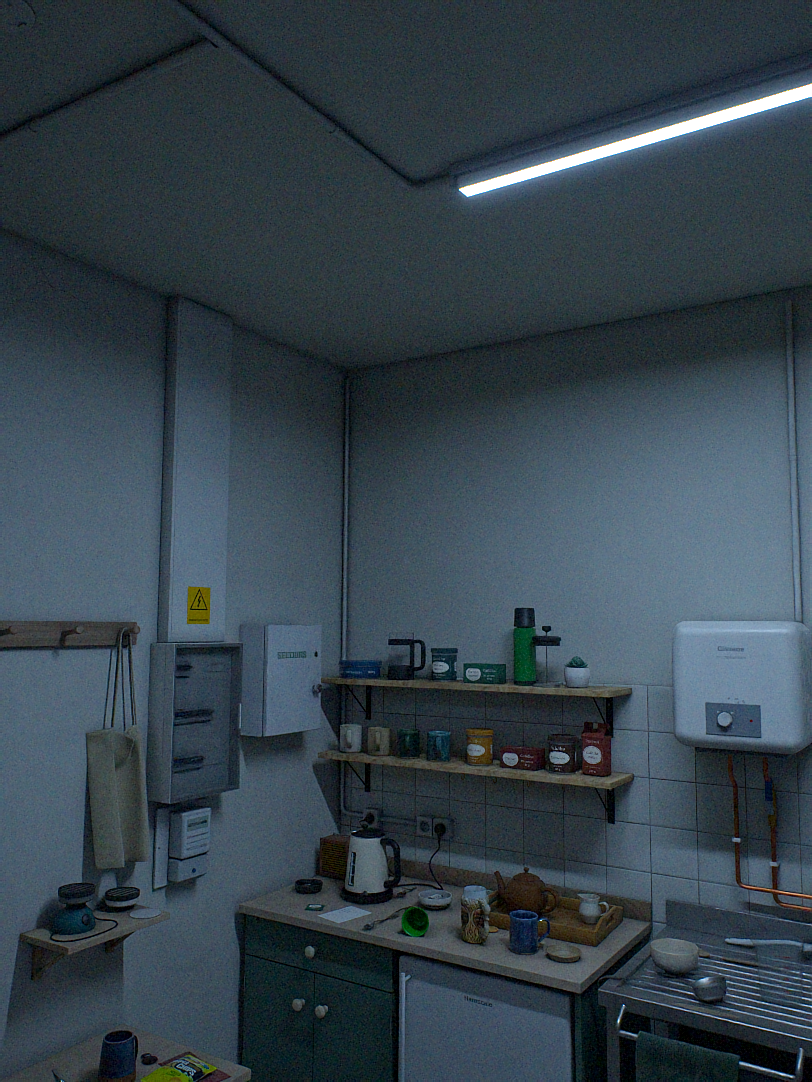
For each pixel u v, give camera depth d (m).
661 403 3.031
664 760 2.925
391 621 3.547
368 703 3.563
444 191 2.215
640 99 1.828
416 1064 2.668
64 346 2.601
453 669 3.237
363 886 3.073
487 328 3.221
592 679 3.082
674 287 2.826
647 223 2.383
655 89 1.795
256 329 3.251
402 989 2.664
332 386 3.677
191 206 2.305
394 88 1.795
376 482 3.641
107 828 2.560
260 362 3.312
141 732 2.754
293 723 3.175
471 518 3.390
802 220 2.363
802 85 1.687
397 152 2.035
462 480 3.425
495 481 3.348
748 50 1.675
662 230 2.424
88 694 2.617
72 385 2.618
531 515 3.257
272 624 3.303
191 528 2.914
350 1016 2.810
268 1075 2.963
